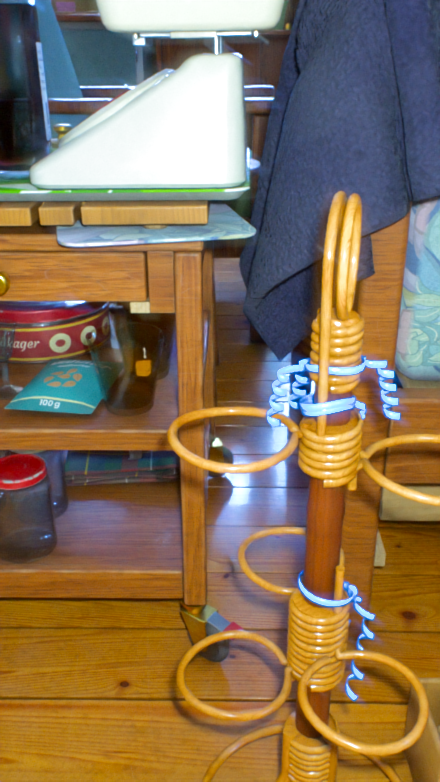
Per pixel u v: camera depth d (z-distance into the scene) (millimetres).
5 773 762
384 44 620
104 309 1009
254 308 784
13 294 714
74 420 817
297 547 1101
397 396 797
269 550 1095
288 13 3446
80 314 966
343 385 479
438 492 981
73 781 753
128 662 896
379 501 842
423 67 605
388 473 828
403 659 899
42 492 1029
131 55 3164
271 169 821
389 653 908
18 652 913
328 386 482
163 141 676
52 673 882
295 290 810
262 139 1670
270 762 771
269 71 3209
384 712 828
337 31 636
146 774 759
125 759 775
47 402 828
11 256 698
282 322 826
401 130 661
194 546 828
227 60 655
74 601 997
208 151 676
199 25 603
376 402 788
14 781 754
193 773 760
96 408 844
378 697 847
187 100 665
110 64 3180
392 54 622
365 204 647
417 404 791
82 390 845
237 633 622
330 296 435
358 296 746
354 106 631
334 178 654
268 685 863
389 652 909
